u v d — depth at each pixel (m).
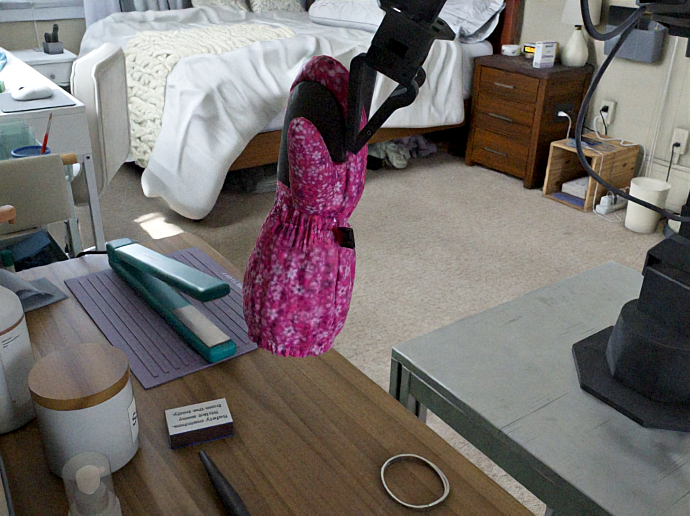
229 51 3.015
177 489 0.564
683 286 0.766
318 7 3.944
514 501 0.560
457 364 0.857
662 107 3.271
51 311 0.815
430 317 2.393
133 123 3.168
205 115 2.854
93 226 2.042
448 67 3.601
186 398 0.672
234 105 2.943
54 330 0.778
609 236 3.063
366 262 2.773
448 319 2.383
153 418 0.644
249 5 4.580
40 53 3.773
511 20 3.774
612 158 3.272
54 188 1.415
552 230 3.110
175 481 0.572
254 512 0.544
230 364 0.725
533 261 2.815
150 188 2.910
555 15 3.655
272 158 3.198
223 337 0.730
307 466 0.591
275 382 0.699
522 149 3.562
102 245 2.073
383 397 0.680
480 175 3.781
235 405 0.664
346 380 0.704
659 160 3.359
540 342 0.907
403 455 0.598
